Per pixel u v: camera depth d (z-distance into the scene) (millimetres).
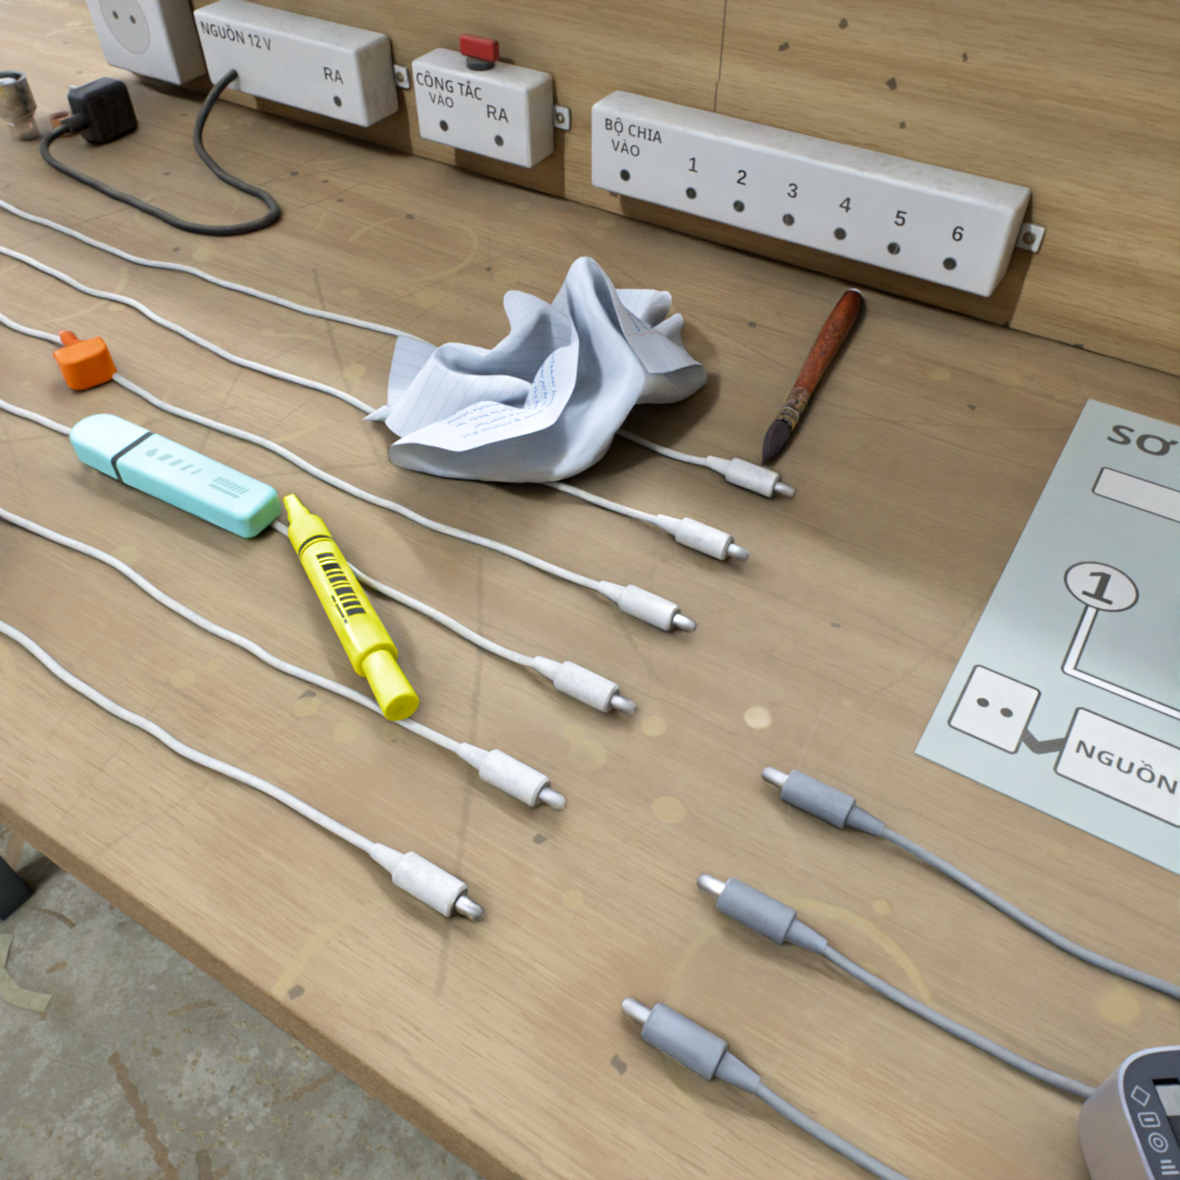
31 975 1126
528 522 475
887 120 549
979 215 524
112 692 408
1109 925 340
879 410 532
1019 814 369
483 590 446
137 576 448
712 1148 294
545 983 327
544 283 621
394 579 451
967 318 592
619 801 373
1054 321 568
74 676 414
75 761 386
